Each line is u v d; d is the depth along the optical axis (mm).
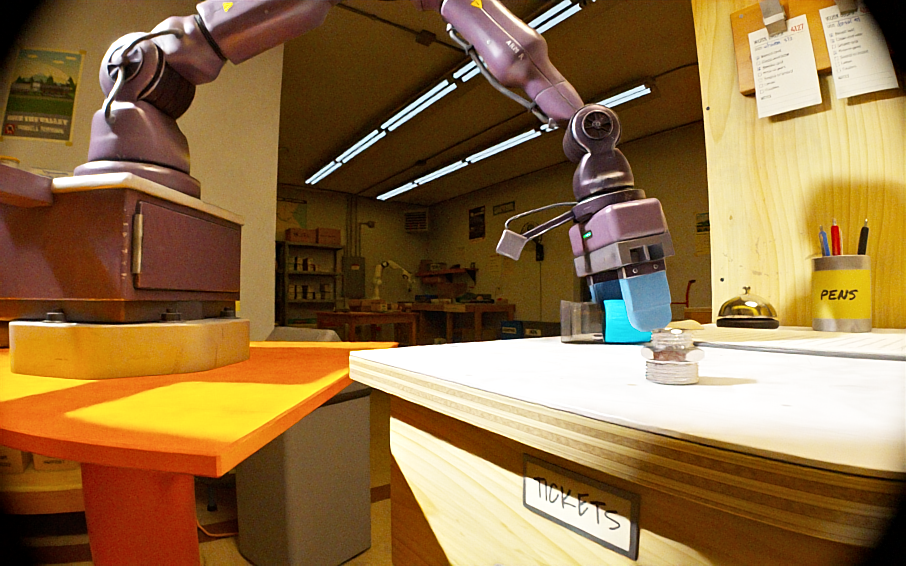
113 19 1930
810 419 136
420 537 304
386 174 6174
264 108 2394
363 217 7597
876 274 532
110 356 338
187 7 2143
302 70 3296
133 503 387
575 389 200
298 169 5905
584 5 2378
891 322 514
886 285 521
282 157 5387
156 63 414
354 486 1535
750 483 114
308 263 6611
